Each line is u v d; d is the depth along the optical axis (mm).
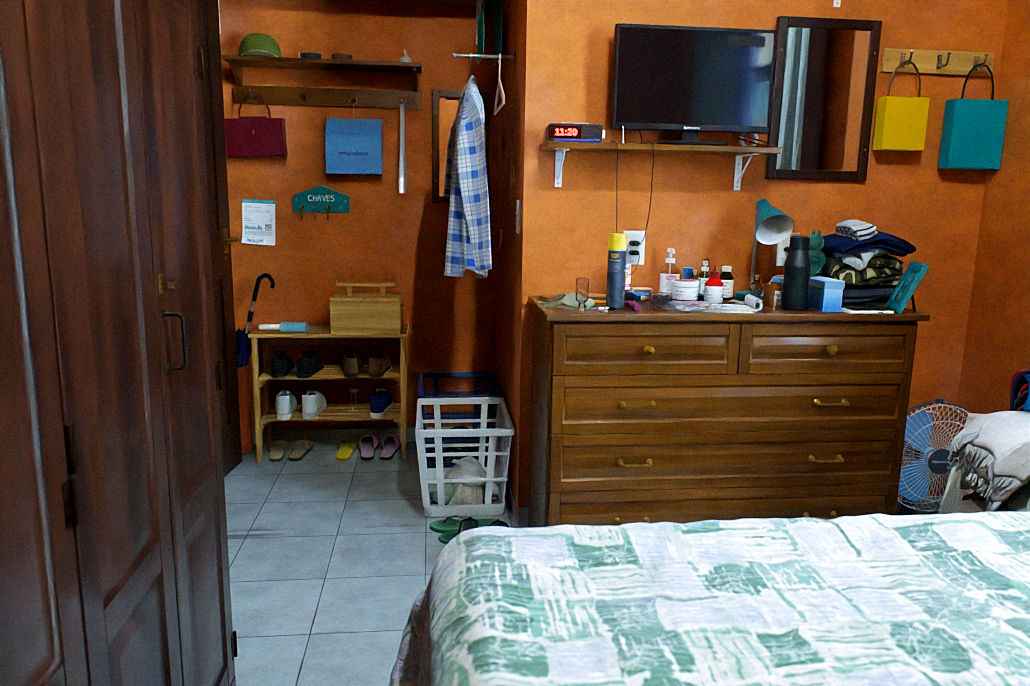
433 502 3092
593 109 2658
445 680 911
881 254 2571
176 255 1396
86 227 1031
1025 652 941
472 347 3829
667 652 929
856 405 2505
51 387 931
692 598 1059
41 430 906
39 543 914
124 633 1162
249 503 3073
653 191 2735
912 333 2477
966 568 1158
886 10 2706
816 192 2802
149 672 1255
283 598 2363
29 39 883
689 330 2392
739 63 2577
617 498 2471
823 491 2549
